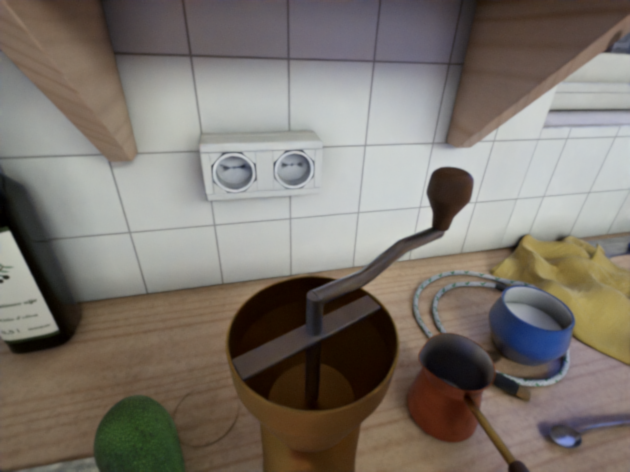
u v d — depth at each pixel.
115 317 0.431
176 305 0.454
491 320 0.407
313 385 0.183
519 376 0.385
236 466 0.293
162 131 0.372
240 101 0.378
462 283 0.514
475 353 0.327
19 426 0.313
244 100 0.378
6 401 0.332
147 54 0.334
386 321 0.181
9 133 0.337
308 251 0.505
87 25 0.268
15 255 0.324
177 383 0.357
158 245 0.438
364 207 0.492
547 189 0.571
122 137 0.327
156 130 0.370
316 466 0.175
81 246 0.412
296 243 0.492
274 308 0.202
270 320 0.201
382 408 0.344
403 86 0.418
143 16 0.319
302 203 0.462
